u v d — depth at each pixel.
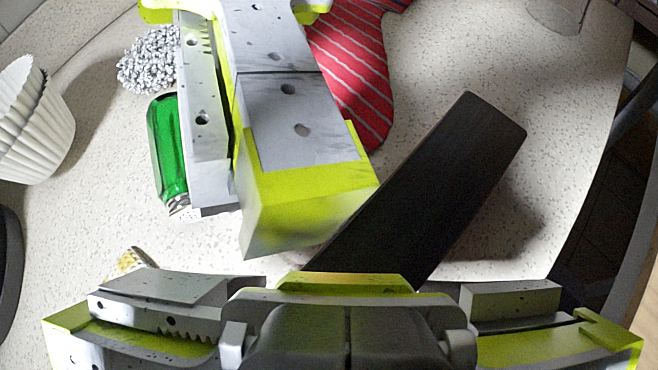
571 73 0.235
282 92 0.057
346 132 0.057
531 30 0.264
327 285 0.069
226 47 0.064
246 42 0.061
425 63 0.257
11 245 0.218
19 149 0.187
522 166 0.204
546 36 0.259
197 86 0.065
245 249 0.065
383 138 0.227
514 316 0.088
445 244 0.146
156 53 0.276
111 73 0.323
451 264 0.185
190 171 0.067
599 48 0.246
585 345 0.063
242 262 0.204
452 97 0.238
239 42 0.060
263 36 0.063
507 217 0.191
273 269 0.199
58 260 0.224
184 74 0.066
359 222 0.157
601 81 0.227
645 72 1.084
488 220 0.192
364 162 0.055
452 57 0.256
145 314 0.076
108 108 0.295
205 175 0.071
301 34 0.068
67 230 0.236
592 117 0.212
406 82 0.250
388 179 0.165
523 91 0.232
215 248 0.210
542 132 0.213
